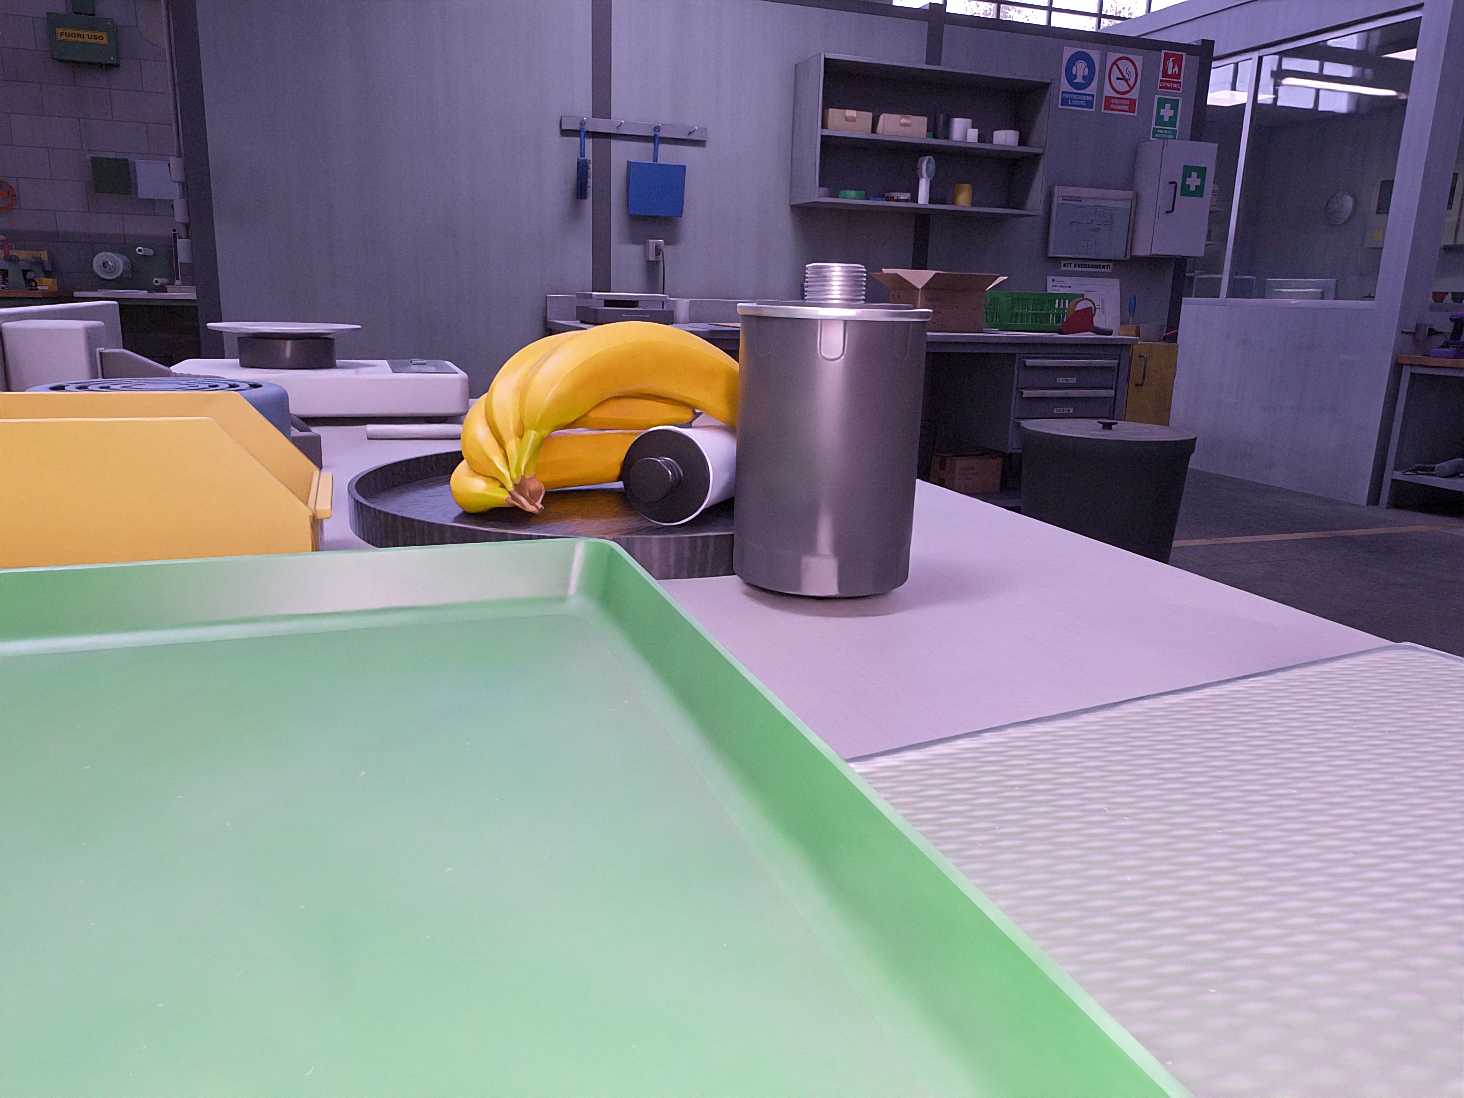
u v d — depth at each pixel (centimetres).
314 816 24.5
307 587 37.8
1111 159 501.6
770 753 24.9
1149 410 495.8
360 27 385.3
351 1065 16.7
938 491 71.2
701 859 23.1
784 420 40.9
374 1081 16.4
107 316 102.2
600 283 435.2
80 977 18.7
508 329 427.3
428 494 62.4
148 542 39.7
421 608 39.0
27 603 35.0
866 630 41.0
